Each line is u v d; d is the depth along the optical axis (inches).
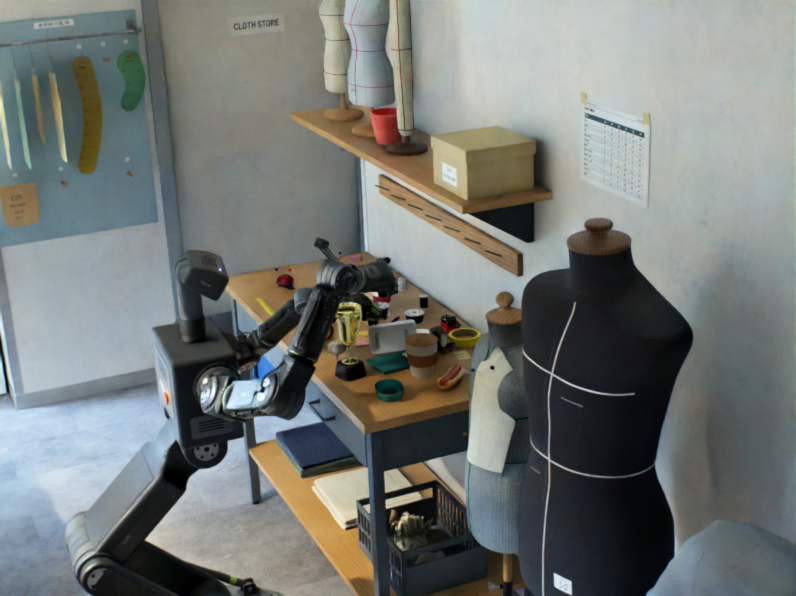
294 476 173.07
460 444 138.37
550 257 133.39
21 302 212.22
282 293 166.46
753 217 101.38
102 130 208.03
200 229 225.02
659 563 103.07
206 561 170.95
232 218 226.93
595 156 121.35
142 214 215.57
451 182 130.65
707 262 108.19
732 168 102.68
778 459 104.13
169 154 214.44
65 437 207.41
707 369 111.07
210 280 121.10
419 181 135.50
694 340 112.09
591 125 120.97
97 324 219.20
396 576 145.25
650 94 111.28
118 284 218.50
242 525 179.46
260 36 218.28
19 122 201.91
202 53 214.92
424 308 159.29
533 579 108.78
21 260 209.94
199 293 124.20
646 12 109.51
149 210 215.87
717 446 111.80
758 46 96.93
